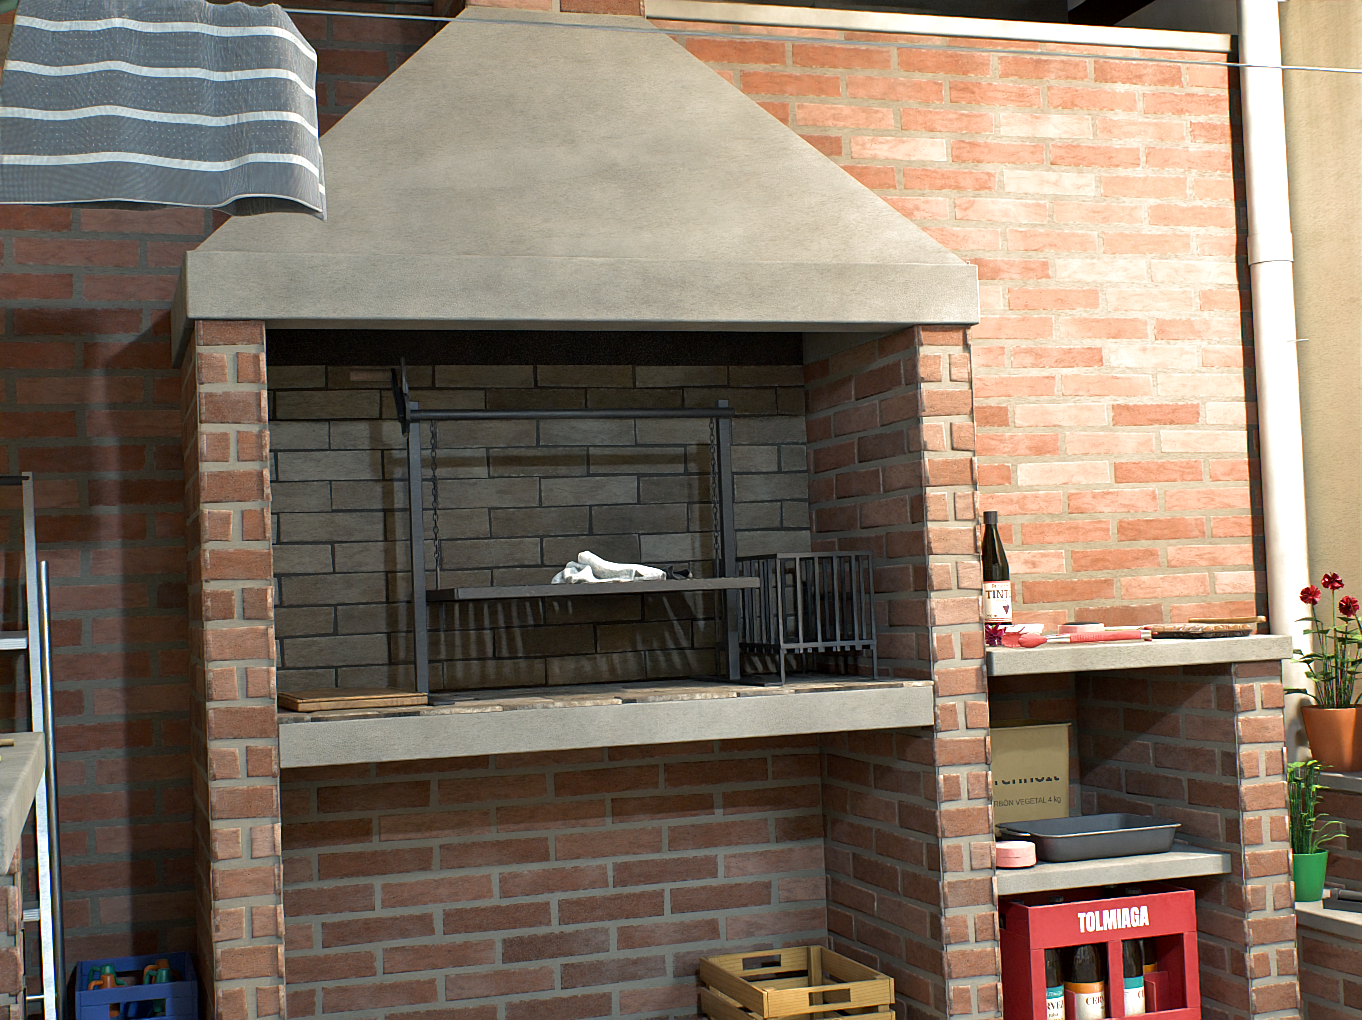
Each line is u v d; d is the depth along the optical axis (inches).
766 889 161.62
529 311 132.44
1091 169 177.45
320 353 152.08
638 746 158.67
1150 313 178.61
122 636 147.89
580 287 133.70
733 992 148.23
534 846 155.48
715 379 162.67
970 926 141.31
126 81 94.12
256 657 125.96
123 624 147.97
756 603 162.64
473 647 154.73
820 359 161.70
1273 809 150.11
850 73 170.18
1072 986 146.97
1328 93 174.78
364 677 151.87
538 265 132.83
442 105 138.85
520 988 154.41
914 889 145.54
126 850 147.11
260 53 96.03
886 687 140.14
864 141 170.17
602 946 156.81
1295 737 176.11
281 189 94.86
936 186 172.24
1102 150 177.87
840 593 158.75
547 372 157.96
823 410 161.36
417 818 152.54
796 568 143.47
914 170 171.63
